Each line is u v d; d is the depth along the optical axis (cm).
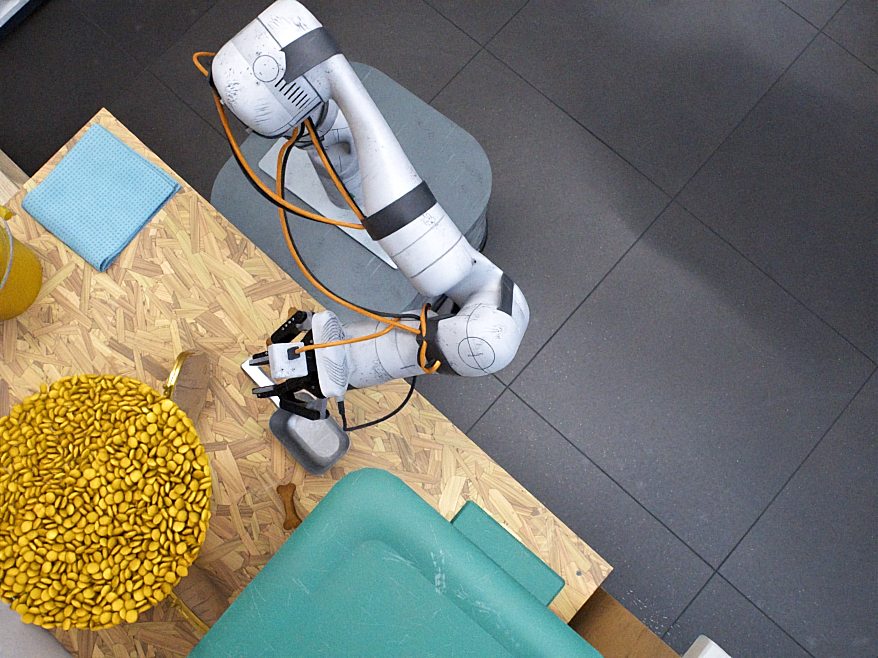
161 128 166.5
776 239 158.5
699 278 157.2
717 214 159.8
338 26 170.2
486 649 55.9
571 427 152.0
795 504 148.1
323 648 56.2
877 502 147.8
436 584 56.8
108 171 104.2
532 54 167.8
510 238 159.8
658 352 154.5
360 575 57.1
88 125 106.2
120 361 99.6
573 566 93.4
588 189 161.5
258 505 95.7
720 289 156.7
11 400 99.0
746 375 153.2
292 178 130.7
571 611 92.4
